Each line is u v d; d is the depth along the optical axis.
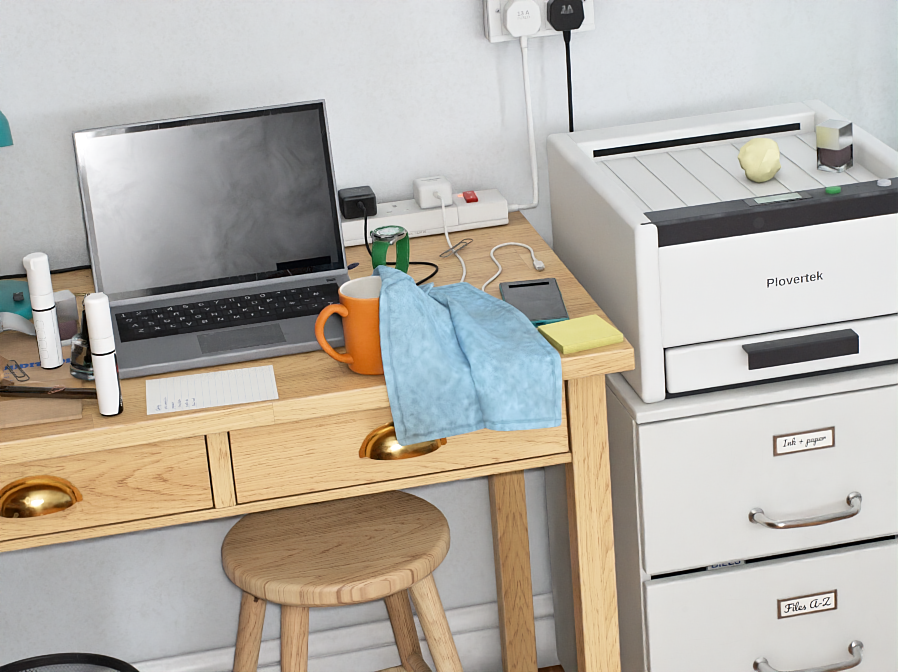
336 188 2.831
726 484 2.725
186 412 2.489
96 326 2.453
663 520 2.724
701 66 3.114
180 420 2.483
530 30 2.985
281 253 2.824
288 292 2.792
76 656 2.923
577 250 2.910
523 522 3.194
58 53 2.920
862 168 2.847
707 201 2.768
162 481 2.535
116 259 2.787
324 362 2.600
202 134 2.793
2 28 2.893
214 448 2.535
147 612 3.219
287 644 2.748
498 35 3.001
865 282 2.694
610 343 2.584
